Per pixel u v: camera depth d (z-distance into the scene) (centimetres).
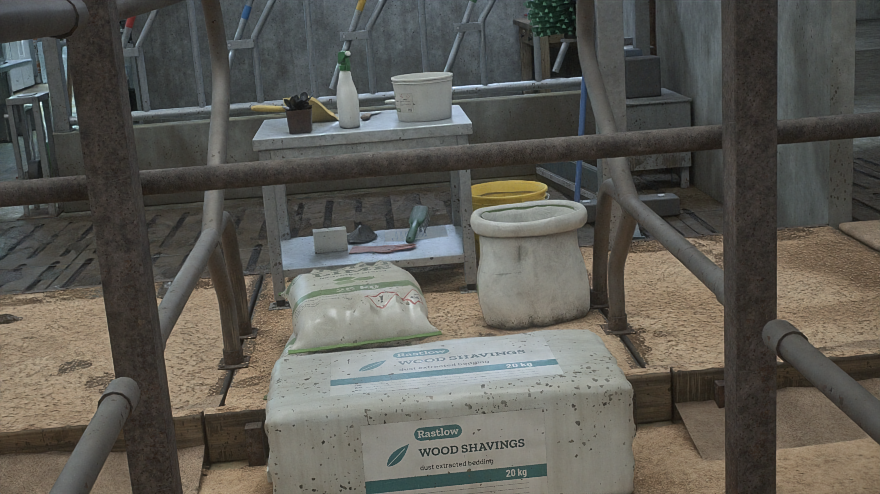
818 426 274.6
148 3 238.7
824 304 356.7
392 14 936.8
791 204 503.3
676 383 285.4
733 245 214.0
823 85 456.9
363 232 426.3
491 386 240.3
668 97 649.4
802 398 283.7
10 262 589.0
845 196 461.7
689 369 285.5
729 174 212.8
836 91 451.1
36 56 1722.4
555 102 712.5
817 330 334.8
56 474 272.2
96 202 202.7
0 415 314.0
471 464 239.6
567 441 240.2
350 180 715.6
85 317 402.3
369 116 411.0
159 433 213.8
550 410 238.2
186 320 389.5
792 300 364.1
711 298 372.0
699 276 245.1
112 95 198.4
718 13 583.8
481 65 709.5
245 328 367.1
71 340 376.6
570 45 854.0
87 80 197.5
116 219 203.6
